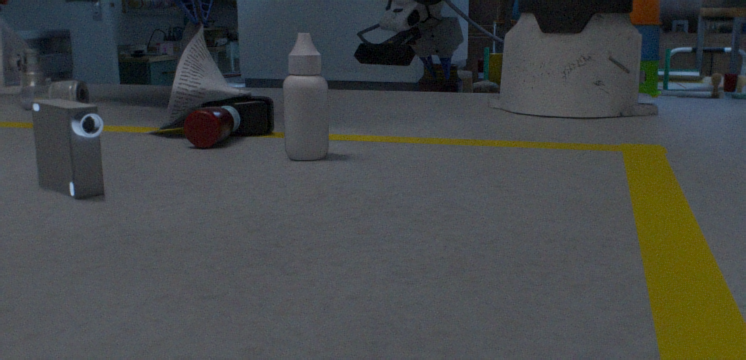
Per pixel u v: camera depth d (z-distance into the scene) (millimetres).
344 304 295
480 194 473
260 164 566
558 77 812
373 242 375
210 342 261
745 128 741
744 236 385
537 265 341
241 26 2777
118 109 883
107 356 251
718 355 251
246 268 337
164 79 4883
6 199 460
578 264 342
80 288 312
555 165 562
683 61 5723
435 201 456
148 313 286
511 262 345
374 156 597
